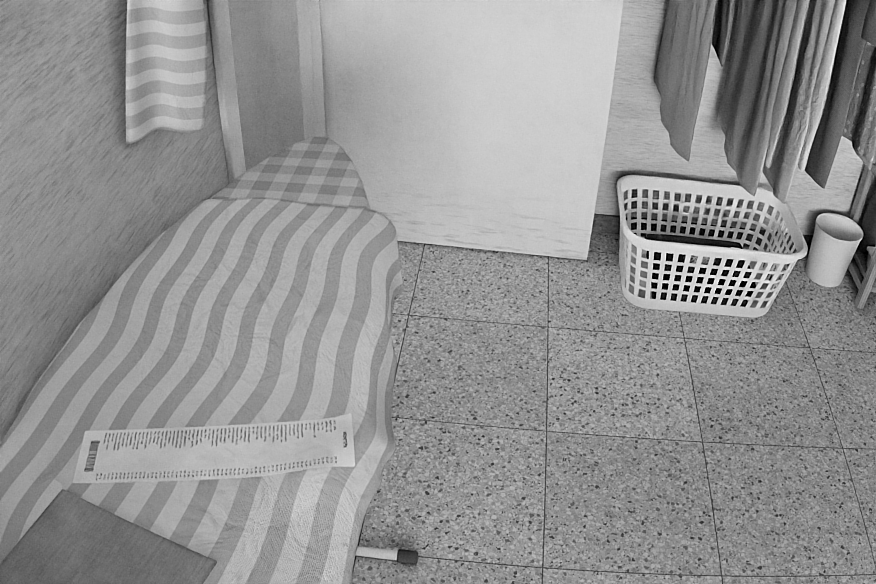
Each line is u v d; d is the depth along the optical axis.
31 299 0.837
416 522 1.702
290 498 0.684
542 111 2.208
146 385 0.793
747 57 1.917
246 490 0.692
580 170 2.305
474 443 1.892
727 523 1.699
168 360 0.824
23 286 0.818
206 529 0.655
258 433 0.747
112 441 0.728
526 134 2.260
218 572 0.621
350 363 0.827
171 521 0.659
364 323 0.876
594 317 2.283
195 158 1.303
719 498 1.758
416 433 1.913
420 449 1.872
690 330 2.245
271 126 2.531
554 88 2.160
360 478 0.715
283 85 2.436
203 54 1.067
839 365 2.129
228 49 1.357
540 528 1.695
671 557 1.629
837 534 1.658
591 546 1.656
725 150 2.118
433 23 2.093
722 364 2.130
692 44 1.725
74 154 0.904
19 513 0.649
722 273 2.307
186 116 1.083
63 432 0.733
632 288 2.393
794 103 1.807
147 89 1.024
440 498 1.757
